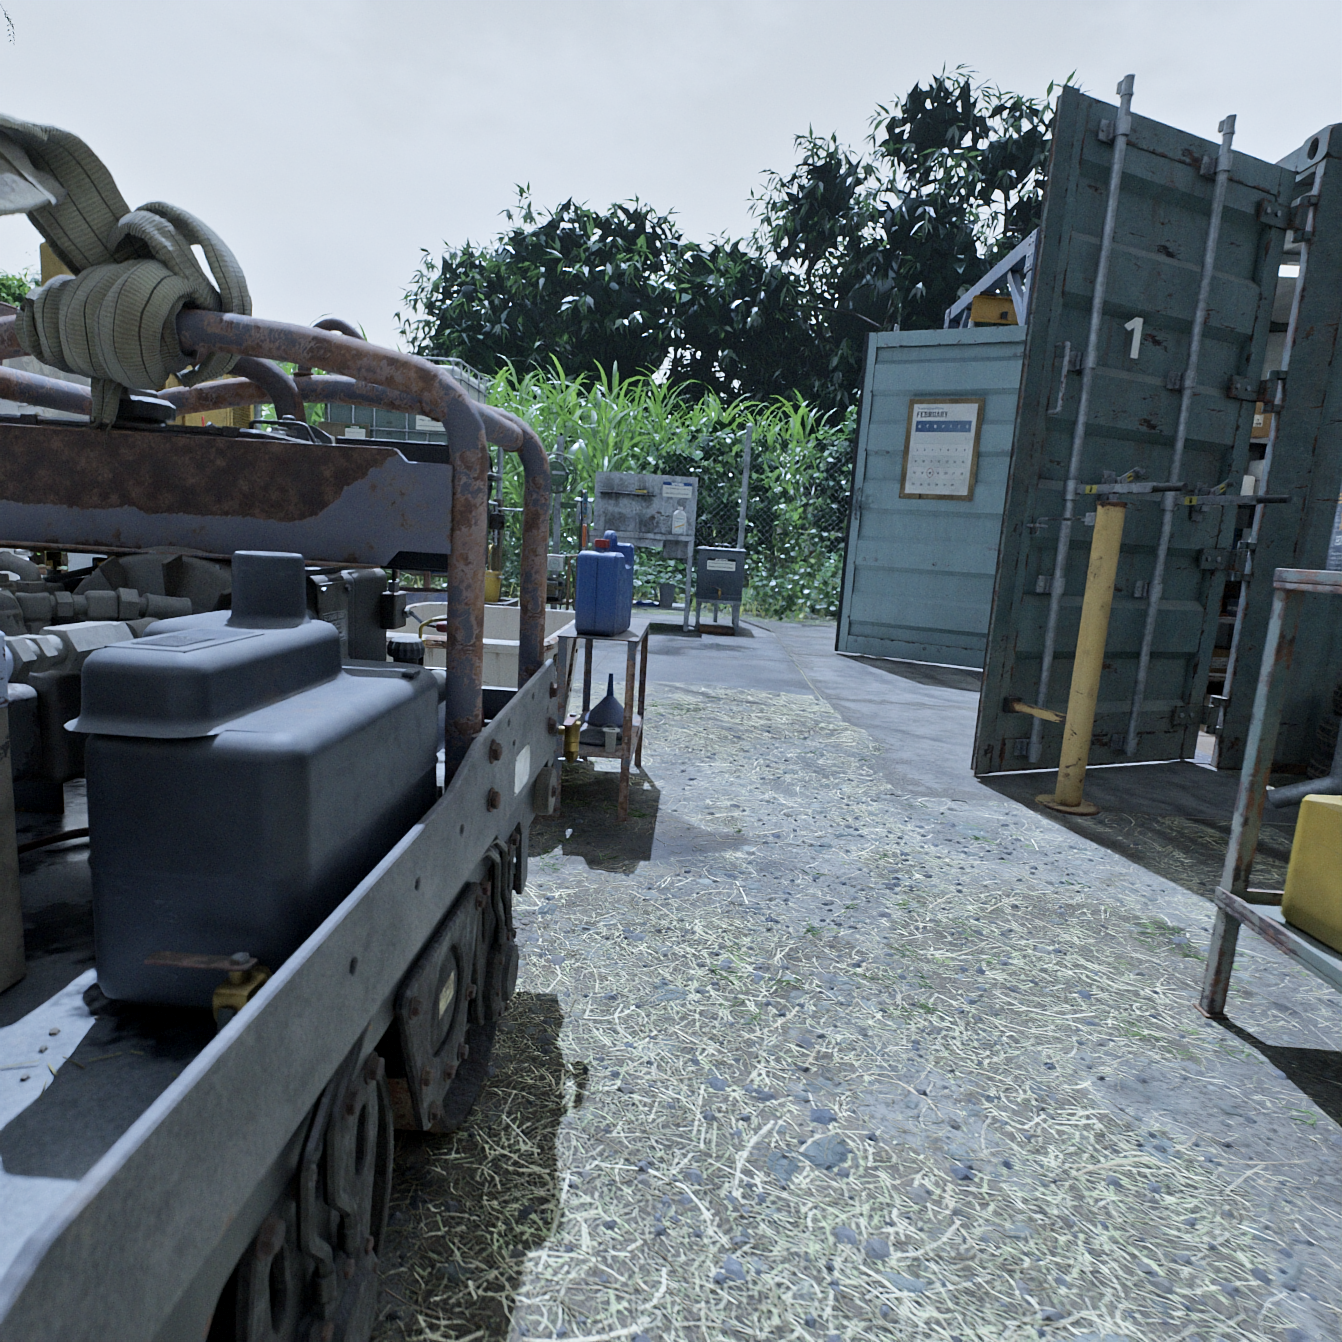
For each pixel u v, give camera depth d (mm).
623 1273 930
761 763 3081
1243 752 3432
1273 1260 1005
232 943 578
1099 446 3028
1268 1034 1495
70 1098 520
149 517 935
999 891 2052
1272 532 3283
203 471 925
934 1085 1292
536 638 1348
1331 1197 1107
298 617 734
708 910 1845
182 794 561
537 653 1353
